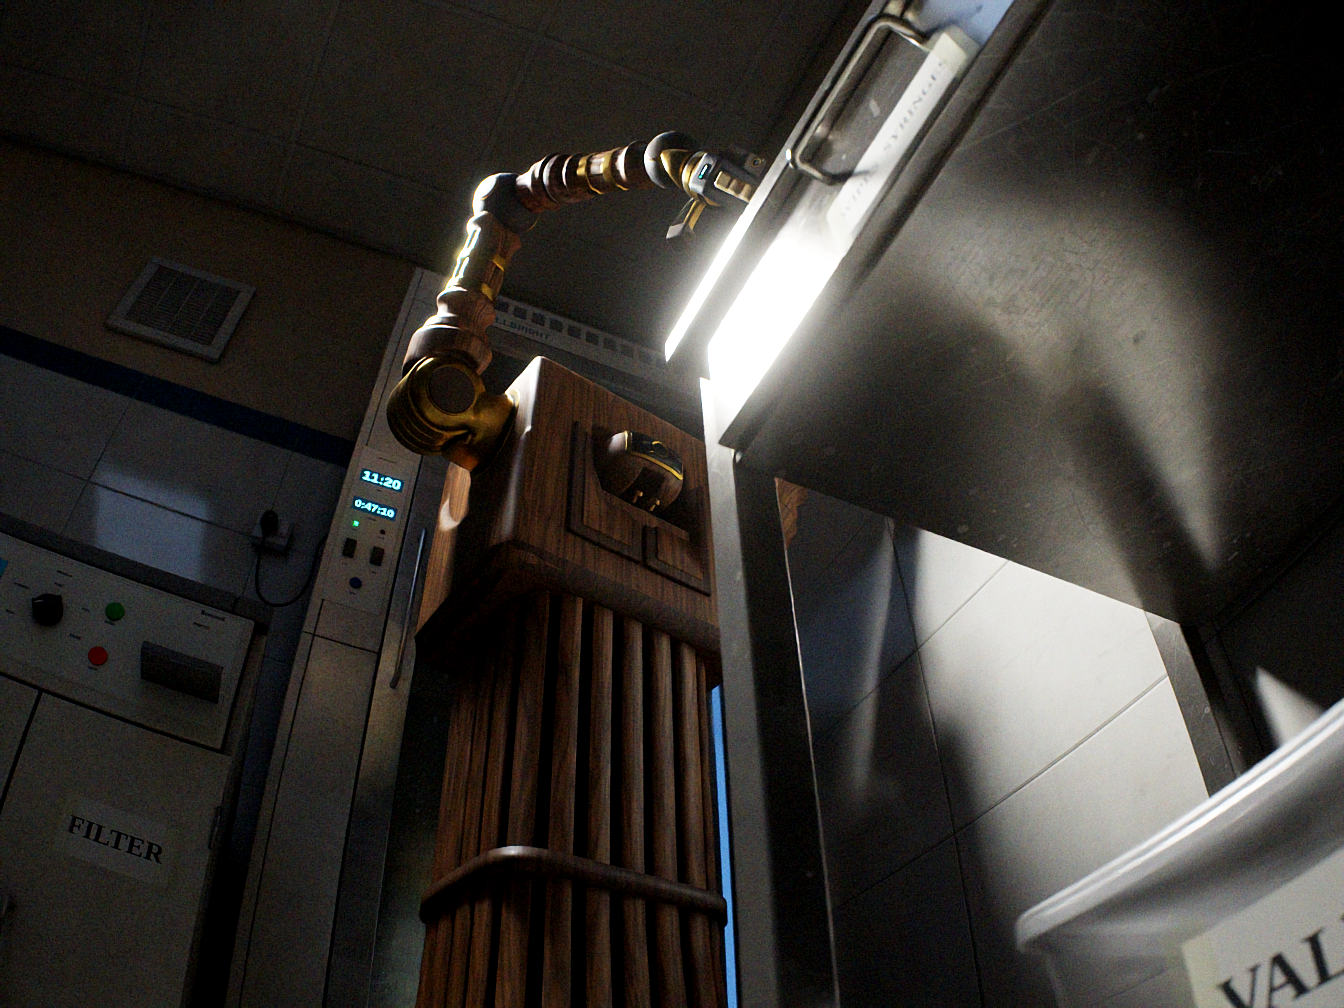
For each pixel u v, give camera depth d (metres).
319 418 2.375
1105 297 0.563
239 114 2.597
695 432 2.321
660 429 1.248
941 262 0.550
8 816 0.758
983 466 0.669
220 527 2.008
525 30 2.468
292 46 2.455
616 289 3.109
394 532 1.585
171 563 1.885
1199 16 0.420
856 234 0.552
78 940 0.716
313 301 2.670
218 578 1.920
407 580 1.531
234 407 2.259
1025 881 0.966
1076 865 0.904
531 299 3.127
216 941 1.406
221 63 2.468
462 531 1.093
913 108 0.522
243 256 2.668
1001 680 1.136
